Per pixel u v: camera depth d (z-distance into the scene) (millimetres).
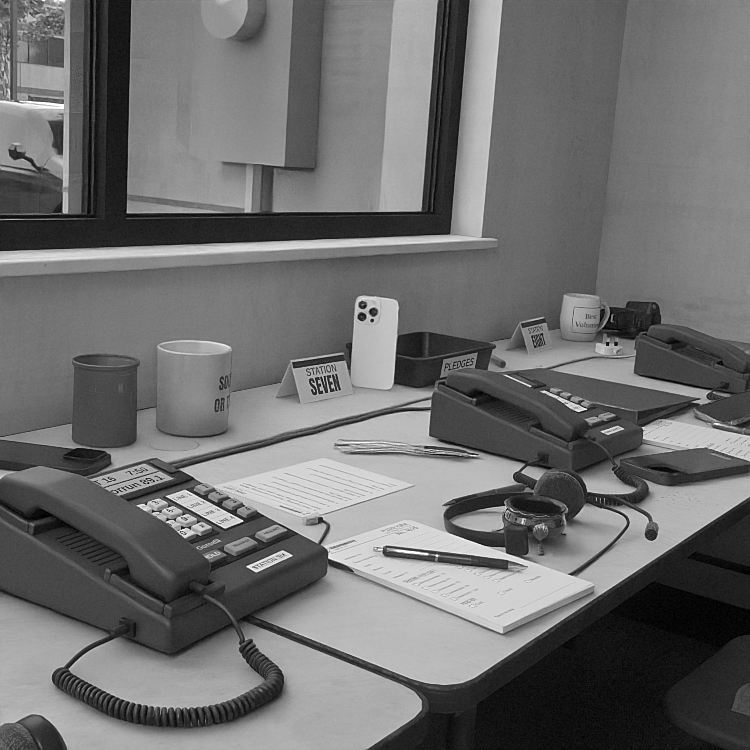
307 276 1836
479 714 2273
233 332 1713
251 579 888
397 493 1240
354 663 825
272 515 1138
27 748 594
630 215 2688
